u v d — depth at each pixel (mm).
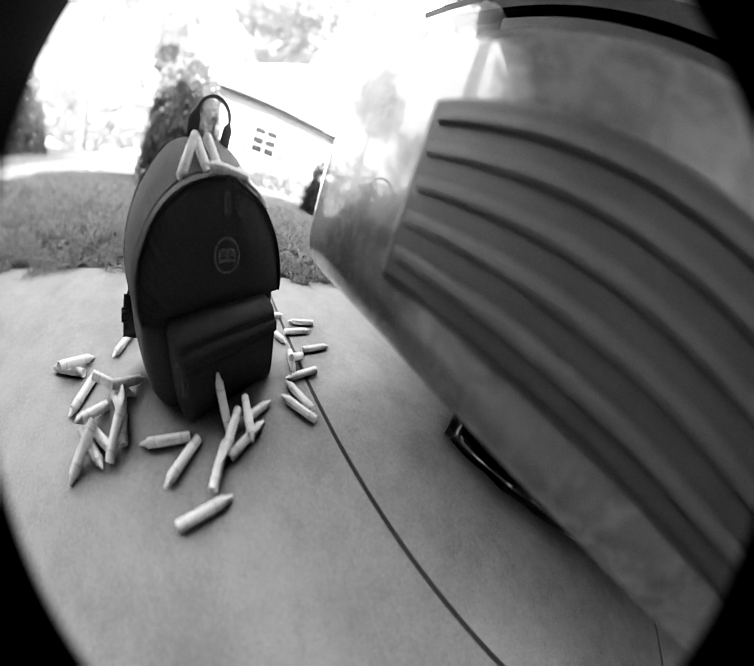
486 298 162
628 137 66
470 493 404
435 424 562
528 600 213
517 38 112
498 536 325
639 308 76
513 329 142
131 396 213
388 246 250
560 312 116
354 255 299
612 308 91
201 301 266
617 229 84
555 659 117
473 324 171
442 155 179
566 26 107
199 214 227
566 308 113
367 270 279
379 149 258
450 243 180
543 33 95
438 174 189
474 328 171
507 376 152
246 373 372
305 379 499
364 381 592
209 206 240
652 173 56
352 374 594
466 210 171
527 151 126
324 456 360
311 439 376
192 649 66
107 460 121
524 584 240
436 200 193
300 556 212
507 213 140
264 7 8940
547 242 121
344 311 910
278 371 474
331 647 135
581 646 119
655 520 51
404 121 224
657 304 65
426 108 199
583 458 105
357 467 370
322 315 797
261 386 415
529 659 129
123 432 160
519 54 114
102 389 175
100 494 95
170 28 6298
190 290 240
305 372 496
